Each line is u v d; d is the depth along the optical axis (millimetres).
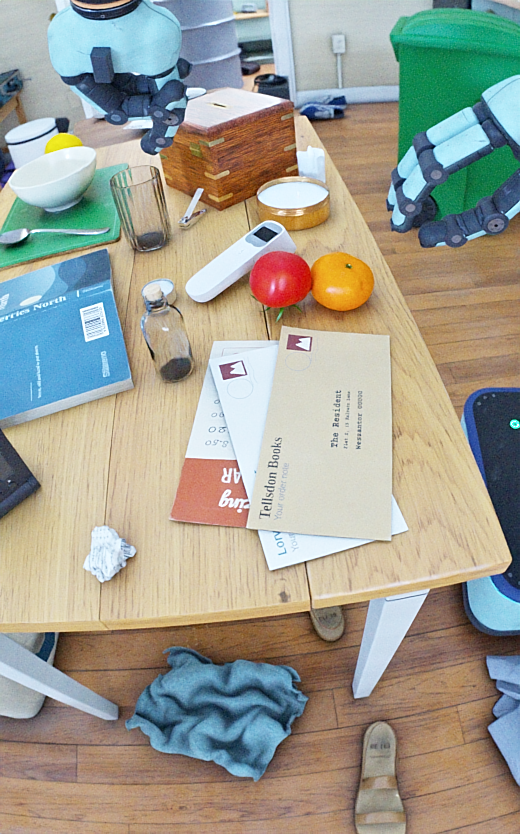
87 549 407
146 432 481
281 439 449
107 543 386
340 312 560
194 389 510
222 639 1056
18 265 715
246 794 836
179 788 853
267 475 426
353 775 838
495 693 897
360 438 443
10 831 789
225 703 898
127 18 333
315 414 463
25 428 502
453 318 1619
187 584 380
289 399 477
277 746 895
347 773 842
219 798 835
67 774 878
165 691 930
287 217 665
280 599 365
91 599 378
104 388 510
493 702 886
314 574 374
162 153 772
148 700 925
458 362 1493
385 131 2707
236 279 591
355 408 465
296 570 378
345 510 400
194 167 723
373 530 387
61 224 769
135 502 433
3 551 412
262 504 409
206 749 838
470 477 410
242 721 870
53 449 480
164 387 516
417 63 1501
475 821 735
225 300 595
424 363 498
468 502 395
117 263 678
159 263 664
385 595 373
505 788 766
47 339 550
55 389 512
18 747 916
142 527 416
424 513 395
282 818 798
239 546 396
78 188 768
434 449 432
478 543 371
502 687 896
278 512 404
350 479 417
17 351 545
